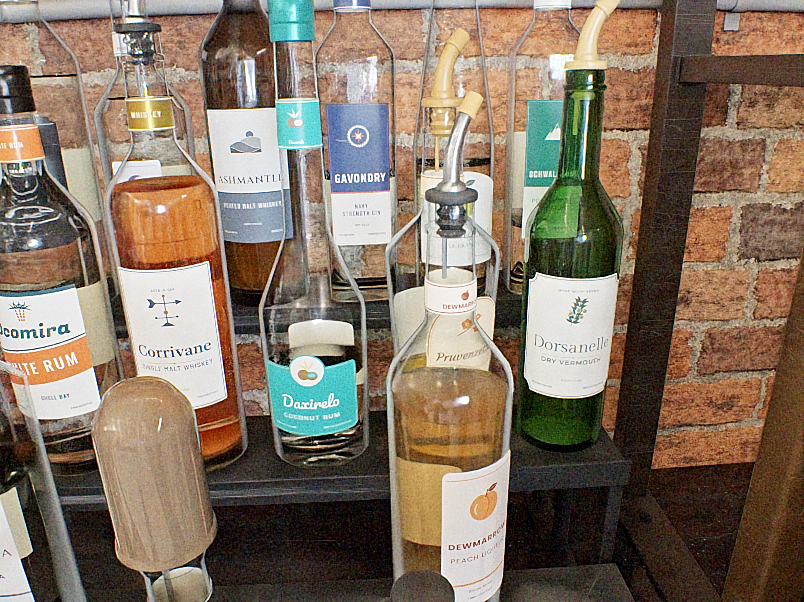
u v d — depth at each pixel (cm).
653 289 64.5
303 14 39.8
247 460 50.4
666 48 57.0
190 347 44.7
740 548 47.6
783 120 65.4
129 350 70.6
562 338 46.7
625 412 70.5
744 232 69.8
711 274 71.4
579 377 47.7
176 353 44.4
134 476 48.5
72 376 45.7
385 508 74.4
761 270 71.6
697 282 71.7
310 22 40.4
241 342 71.1
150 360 44.8
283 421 48.1
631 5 58.9
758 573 45.3
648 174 62.3
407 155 64.6
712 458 81.0
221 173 51.7
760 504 44.8
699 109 58.1
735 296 72.6
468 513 37.6
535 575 51.0
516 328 72.4
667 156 59.5
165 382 45.2
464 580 39.5
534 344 48.4
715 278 71.6
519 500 75.2
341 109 49.9
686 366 75.7
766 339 75.0
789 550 43.9
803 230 70.1
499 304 54.3
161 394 45.6
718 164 66.8
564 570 51.4
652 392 69.0
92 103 60.9
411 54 61.0
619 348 74.2
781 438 42.3
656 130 60.0
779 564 44.4
